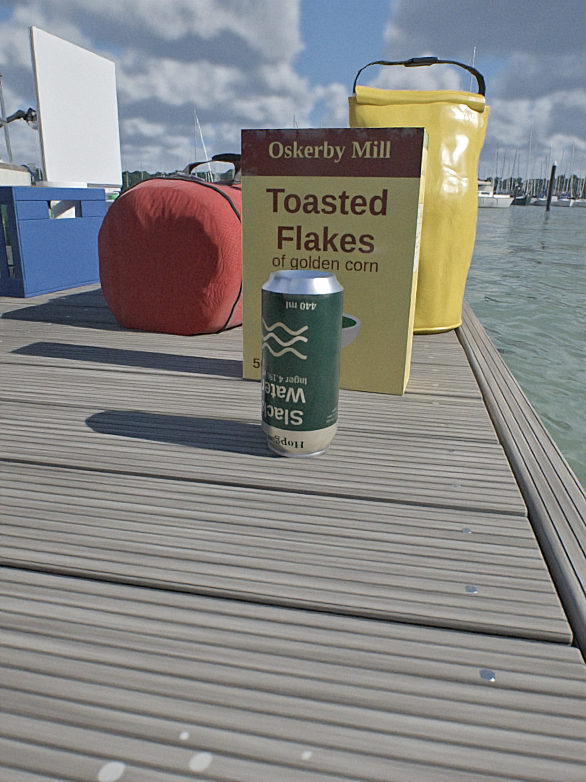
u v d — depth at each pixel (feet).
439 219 2.824
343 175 1.902
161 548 1.155
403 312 1.984
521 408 1.964
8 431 1.696
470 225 2.916
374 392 2.108
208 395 2.043
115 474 1.456
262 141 1.943
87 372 2.277
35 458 1.531
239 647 0.902
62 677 0.836
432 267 2.868
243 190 2.013
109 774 0.695
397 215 1.892
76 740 0.738
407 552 1.157
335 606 1.006
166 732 0.753
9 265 4.173
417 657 0.888
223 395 2.046
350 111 2.859
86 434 1.687
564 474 1.493
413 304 2.113
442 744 0.743
